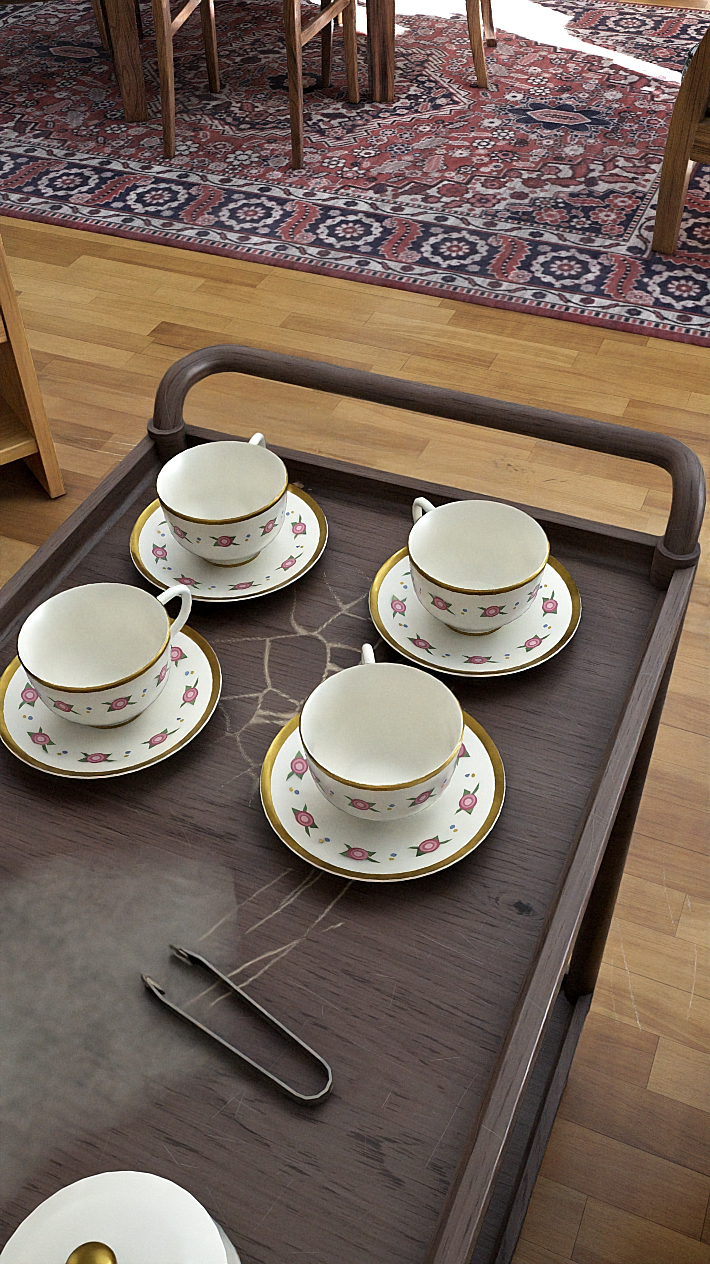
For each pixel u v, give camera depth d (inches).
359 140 122.71
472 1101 21.39
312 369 34.52
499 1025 22.43
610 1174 47.25
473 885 24.70
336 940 23.83
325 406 87.49
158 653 26.19
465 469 81.48
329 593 31.35
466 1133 20.97
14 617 30.65
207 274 102.78
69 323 97.18
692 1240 45.41
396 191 113.56
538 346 92.93
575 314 95.93
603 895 41.47
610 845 39.33
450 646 29.37
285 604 31.08
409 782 23.41
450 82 134.14
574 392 88.10
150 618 28.04
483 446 83.39
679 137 96.08
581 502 78.54
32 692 28.33
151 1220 16.90
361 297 99.23
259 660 29.61
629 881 57.15
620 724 27.72
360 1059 22.01
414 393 33.55
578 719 27.95
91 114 129.58
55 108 131.10
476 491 79.66
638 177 114.62
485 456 82.52
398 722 26.61
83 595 27.99
